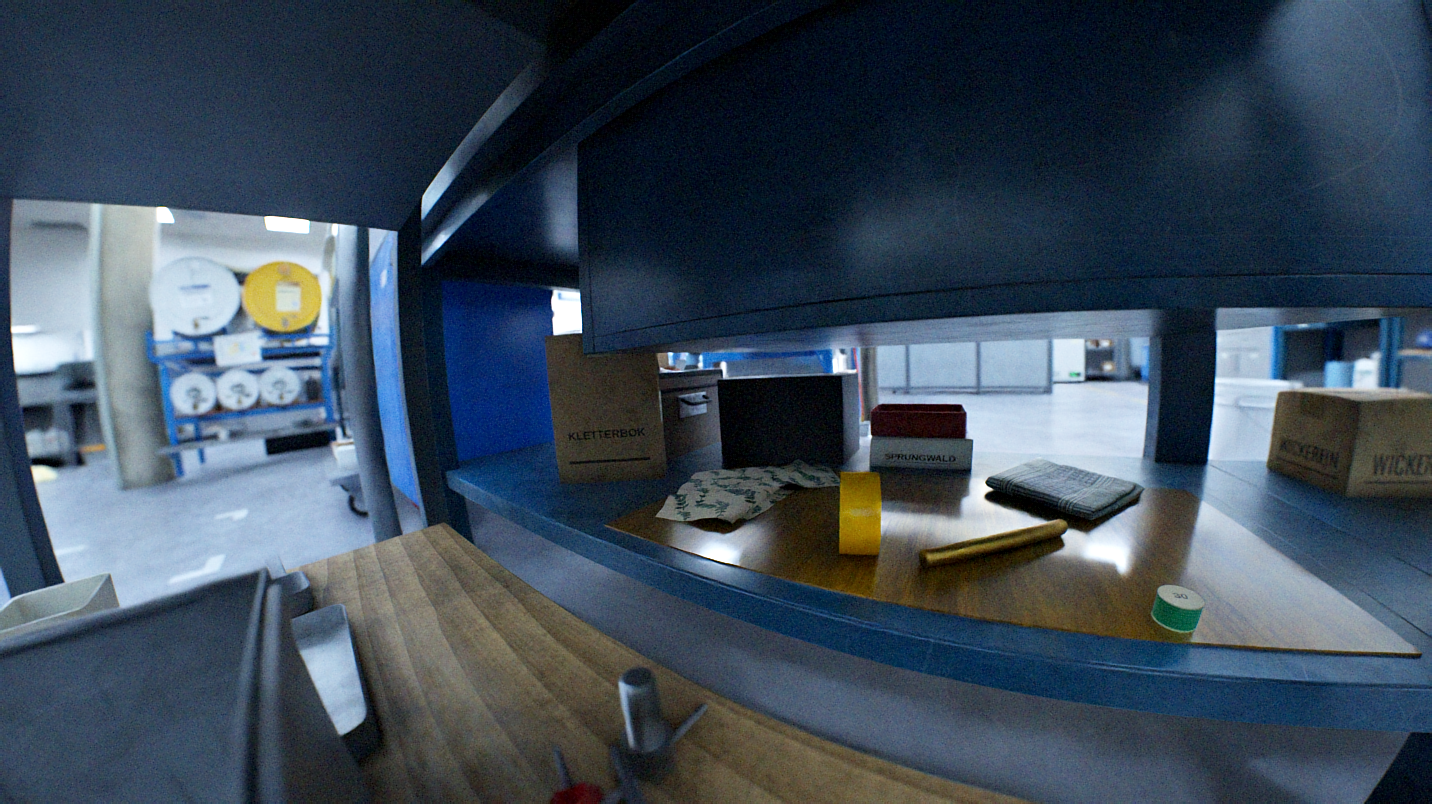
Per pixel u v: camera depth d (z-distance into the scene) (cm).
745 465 79.2
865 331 37.7
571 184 62.6
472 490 72.8
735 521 50.5
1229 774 19.2
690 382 95.3
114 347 117.1
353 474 109.6
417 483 51.9
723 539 45.2
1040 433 190.8
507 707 21.0
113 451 117.0
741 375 283.2
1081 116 18.2
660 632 63.5
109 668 5.7
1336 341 139.5
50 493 99.4
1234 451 93.4
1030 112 20.0
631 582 81.0
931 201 25.1
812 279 31.3
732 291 35.8
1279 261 12.7
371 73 18.6
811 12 26.9
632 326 43.9
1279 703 11.1
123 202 17.5
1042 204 20.9
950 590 30.0
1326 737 16.0
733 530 47.7
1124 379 471.9
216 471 182.6
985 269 23.8
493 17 17.4
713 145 34.7
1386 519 17.7
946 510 47.3
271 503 123.8
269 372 199.4
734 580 36.2
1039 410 268.0
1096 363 495.1
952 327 34.6
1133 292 18.5
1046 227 21.0
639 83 32.5
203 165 19.2
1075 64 17.5
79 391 184.6
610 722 20.6
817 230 30.4
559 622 31.2
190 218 265.8
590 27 30.6
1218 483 38.9
